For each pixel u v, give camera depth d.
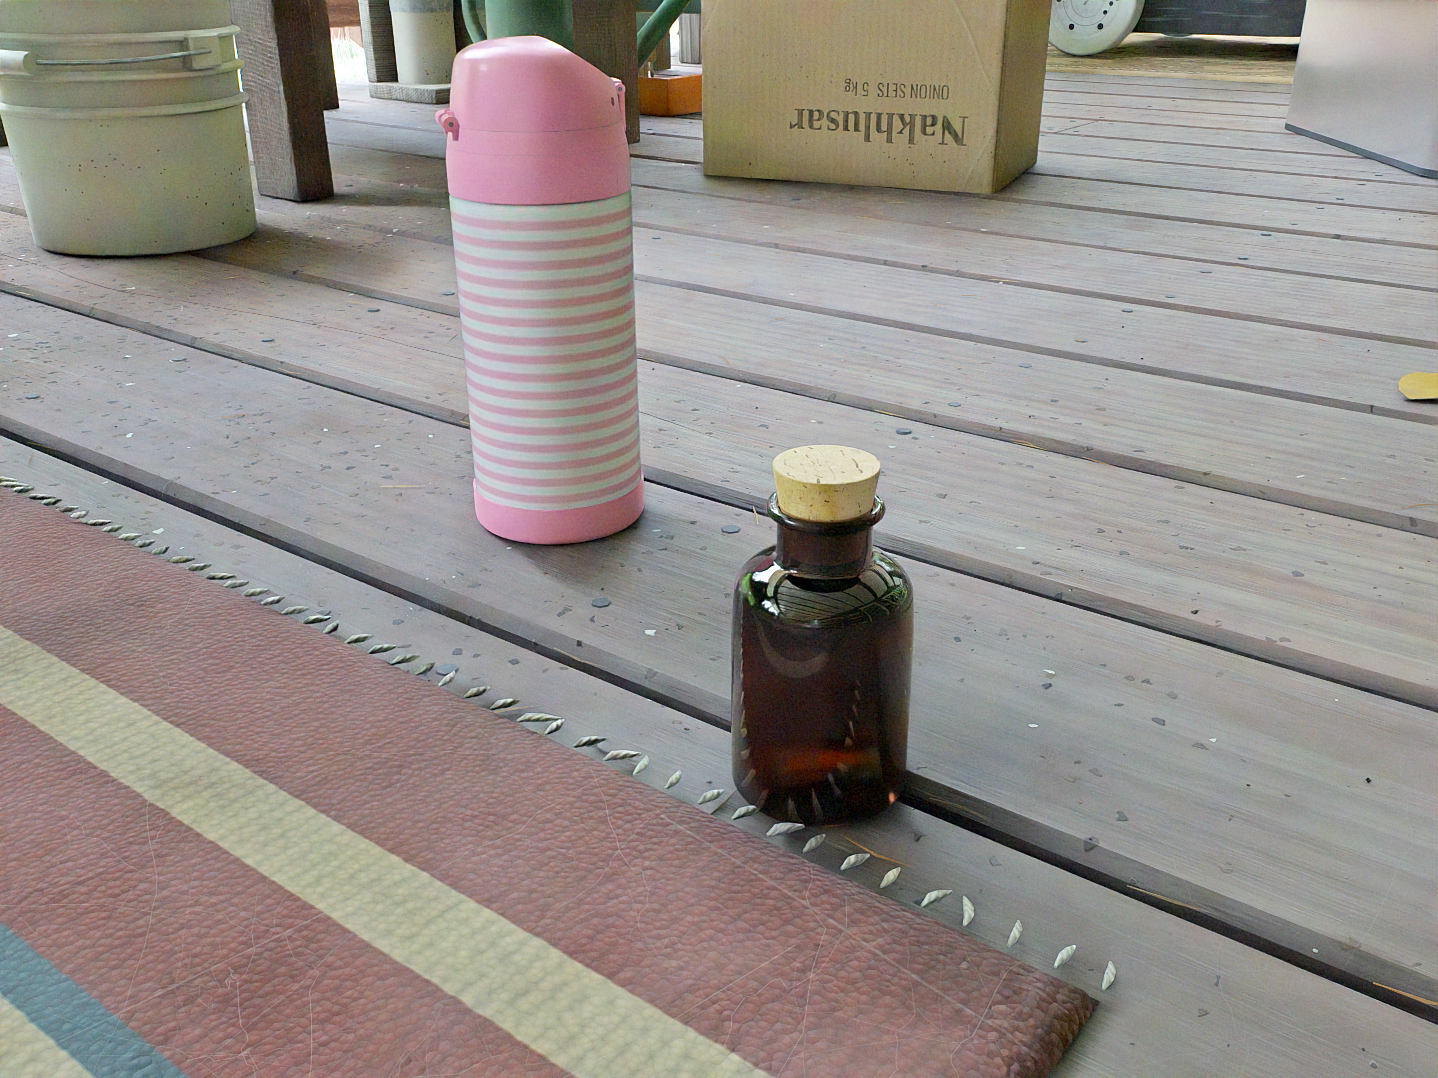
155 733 0.405
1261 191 1.272
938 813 0.390
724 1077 0.281
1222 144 1.547
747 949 0.317
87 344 0.812
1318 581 0.513
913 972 0.310
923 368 0.763
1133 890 0.357
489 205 0.490
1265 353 0.788
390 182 1.331
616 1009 0.299
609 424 0.532
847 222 1.146
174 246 1.031
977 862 0.359
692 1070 0.283
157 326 0.851
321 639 0.460
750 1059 0.286
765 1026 0.294
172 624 0.467
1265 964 0.323
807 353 0.791
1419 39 1.340
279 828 0.362
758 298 0.918
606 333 0.517
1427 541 0.546
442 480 0.610
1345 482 0.603
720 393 0.725
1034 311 0.878
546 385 0.514
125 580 0.499
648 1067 0.284
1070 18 2.536
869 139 1.289
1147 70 2.280
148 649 0.451
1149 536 0.552
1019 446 0.649
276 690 0.427
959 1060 0.286
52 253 1.039
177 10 0.978
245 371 0.762
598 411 0.526
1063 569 0.524
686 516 0.571
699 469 0.623
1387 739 0.413
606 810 0.368
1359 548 0.541
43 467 0.626
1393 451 0.638
